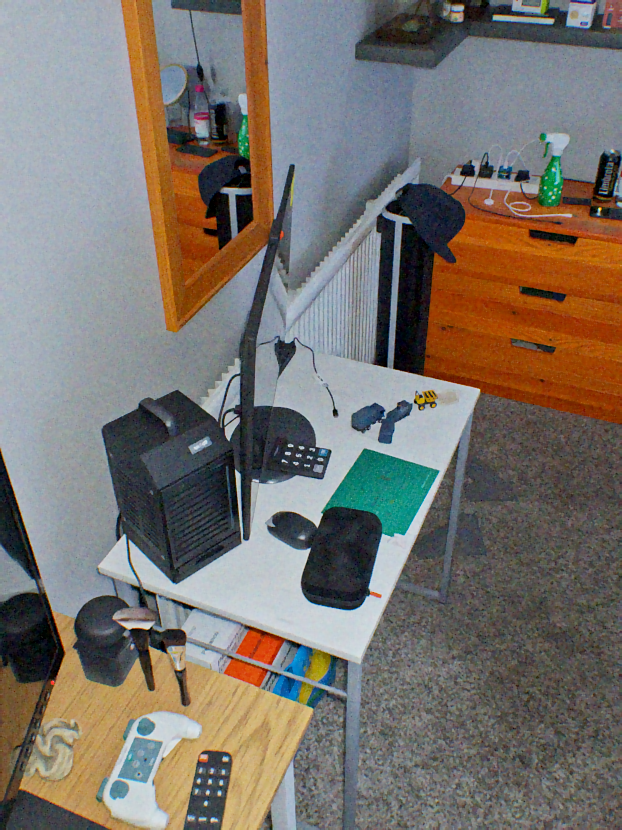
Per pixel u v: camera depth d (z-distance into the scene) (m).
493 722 2.020
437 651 2.184
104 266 1.470
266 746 1.182
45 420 1.417
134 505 1.403
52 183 1.291
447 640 2.211
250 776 1.147
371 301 2.702
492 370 2.982
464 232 2.716
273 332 1.532
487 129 2.911
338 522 1.473
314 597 1.376
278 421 1.772
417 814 1.845
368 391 1.875
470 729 2.006
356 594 1.357
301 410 1.823
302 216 2.264
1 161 1.179
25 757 1.093
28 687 1.103
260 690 1.254
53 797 1.127
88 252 1.417
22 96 1.188
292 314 2.068
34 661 1.122
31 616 1.107
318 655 1.959
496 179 2.809
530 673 2.128
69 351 1.433
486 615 2.274
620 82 2.657
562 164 2.878
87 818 1.090
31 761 1.163
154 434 1.335
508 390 3.028
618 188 2.664
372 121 2.613
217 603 1.404
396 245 2.256
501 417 2.962
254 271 2.060
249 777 1.146
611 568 2.401
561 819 1.833
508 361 2.933
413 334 2.413
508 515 2.576
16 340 1.300
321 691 2.005
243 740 1.190
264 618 1.379
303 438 1.728
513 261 2.707
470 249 2.743
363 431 1.752
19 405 1.344
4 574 1.017
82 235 1.391
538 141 2.865
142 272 1.588
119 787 1.094
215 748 1.181
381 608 1.392
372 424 1.768
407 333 2.409
